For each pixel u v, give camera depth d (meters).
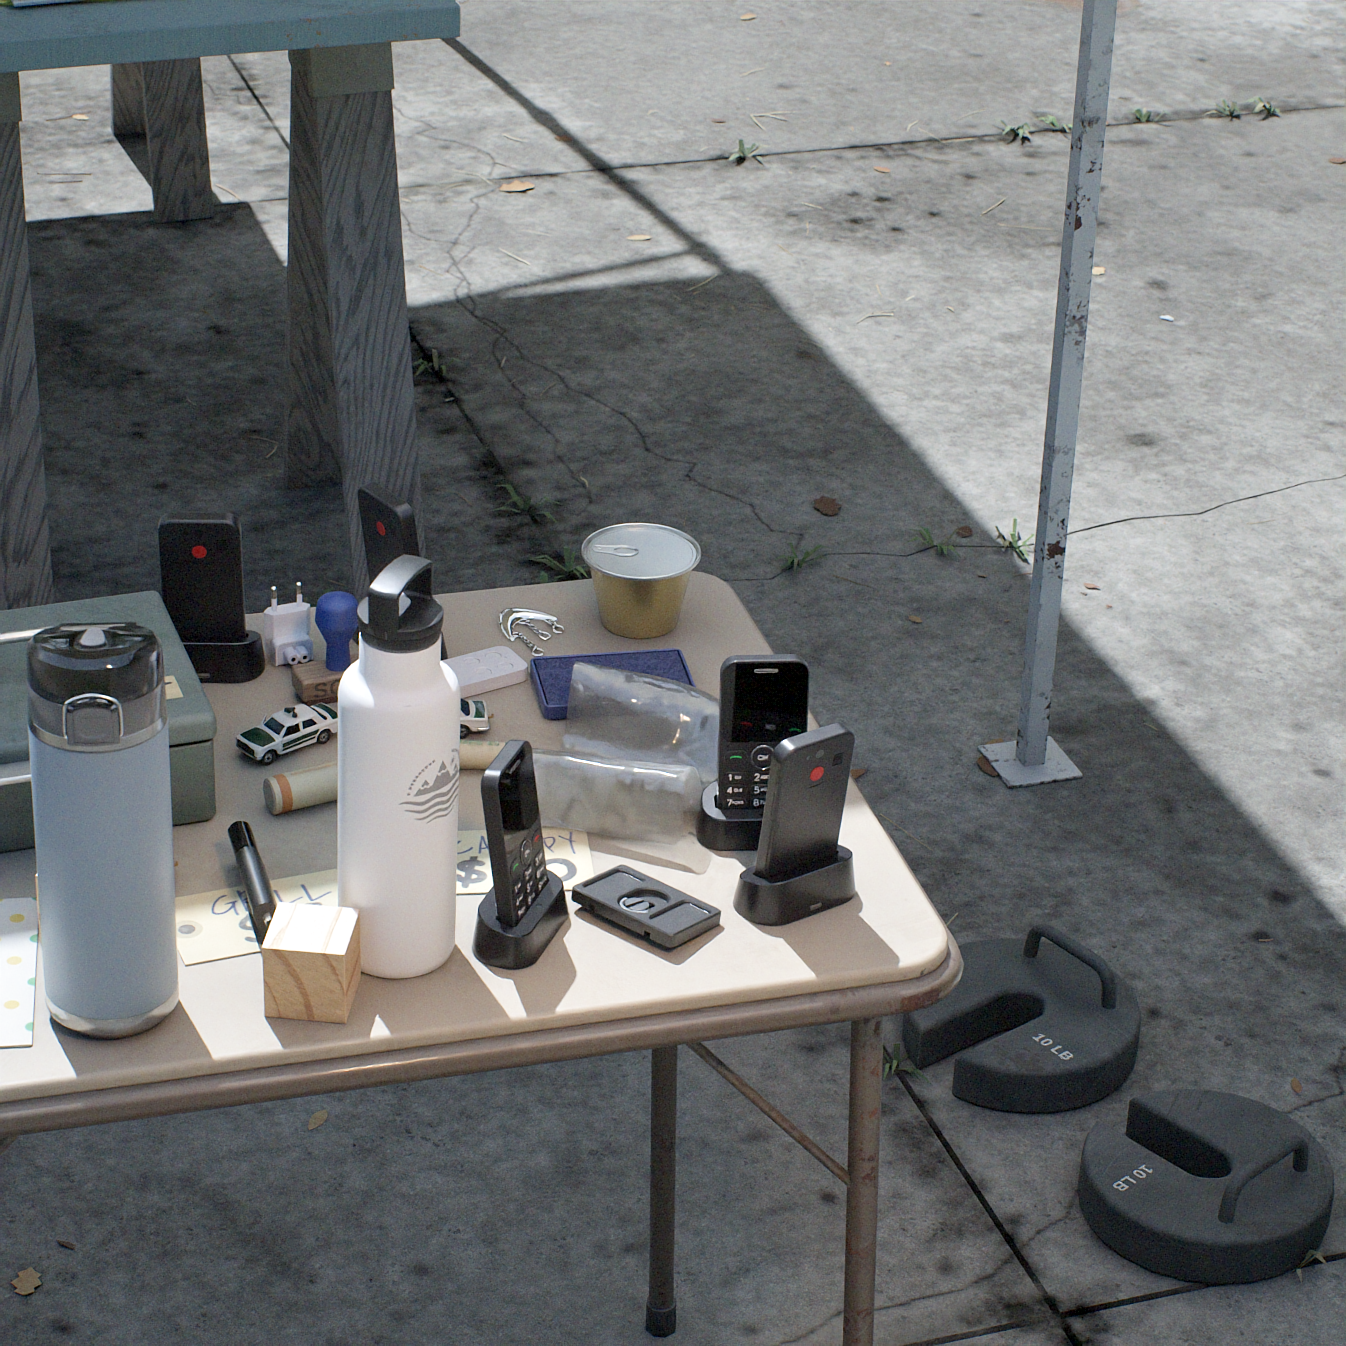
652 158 5.361
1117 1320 2.905
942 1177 3.074
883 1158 3.096
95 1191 3.012
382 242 3.829
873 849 2.204
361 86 3.772
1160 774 3.722
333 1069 1.994
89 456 4.338
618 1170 3.067
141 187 5.181
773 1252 2.971
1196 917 3.470
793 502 4.287
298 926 2.011
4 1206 2.988
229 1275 2.917
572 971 2.068
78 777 1.894
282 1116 3.120
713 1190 3.046
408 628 1.946
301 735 2.280
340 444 3.891
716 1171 3.071
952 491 4.331
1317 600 4.100
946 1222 3.016
